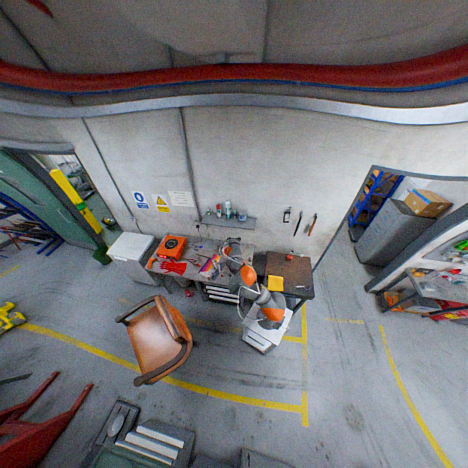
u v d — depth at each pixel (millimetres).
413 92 829
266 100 978
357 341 2076
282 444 1399
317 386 1741
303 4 700
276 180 1490
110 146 1480
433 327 2131
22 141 1582
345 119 1003
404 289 2358
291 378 1825
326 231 1815
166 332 1631
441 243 1560
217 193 1724
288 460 1336
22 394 1670
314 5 698
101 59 974
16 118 1420
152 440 1105
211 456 1349
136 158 1553
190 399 1667
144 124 1281
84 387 1678
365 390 1670
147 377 1202
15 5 938
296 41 773
